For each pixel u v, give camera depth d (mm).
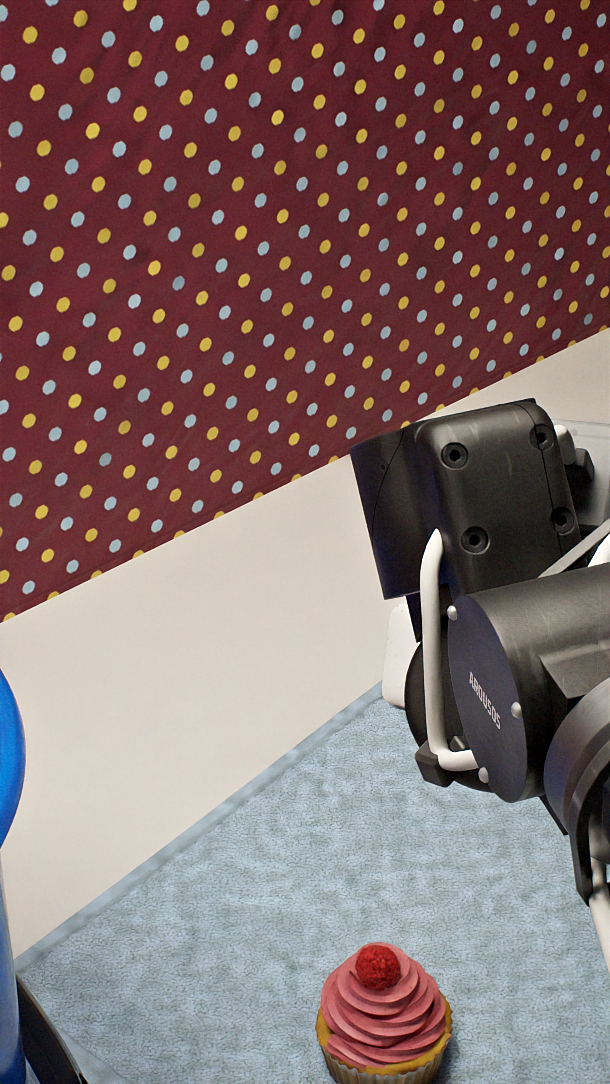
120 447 1300
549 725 514
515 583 541
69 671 1257
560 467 582
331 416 1413
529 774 519
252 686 1239
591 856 515
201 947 1063
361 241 1358
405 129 1339
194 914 1082
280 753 1189
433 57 1327
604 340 1554
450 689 607
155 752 1194
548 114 1421
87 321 1238
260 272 1312
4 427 1232
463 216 1411
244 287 1308
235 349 1327
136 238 1234
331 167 1311
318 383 1390
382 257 1377
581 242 1504
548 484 580
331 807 1144
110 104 1179
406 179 1360
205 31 1200
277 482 1407
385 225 1366
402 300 1408
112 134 1189
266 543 1358
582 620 521
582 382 1506
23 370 1223
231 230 1280
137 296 1255
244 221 1284
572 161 1458
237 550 1353
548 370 1522
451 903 1081
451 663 561
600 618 522
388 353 1422
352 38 1275
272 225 1301
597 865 522
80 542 1313
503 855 1108
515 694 513
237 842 1125
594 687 504
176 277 1268
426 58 1323
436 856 1110
